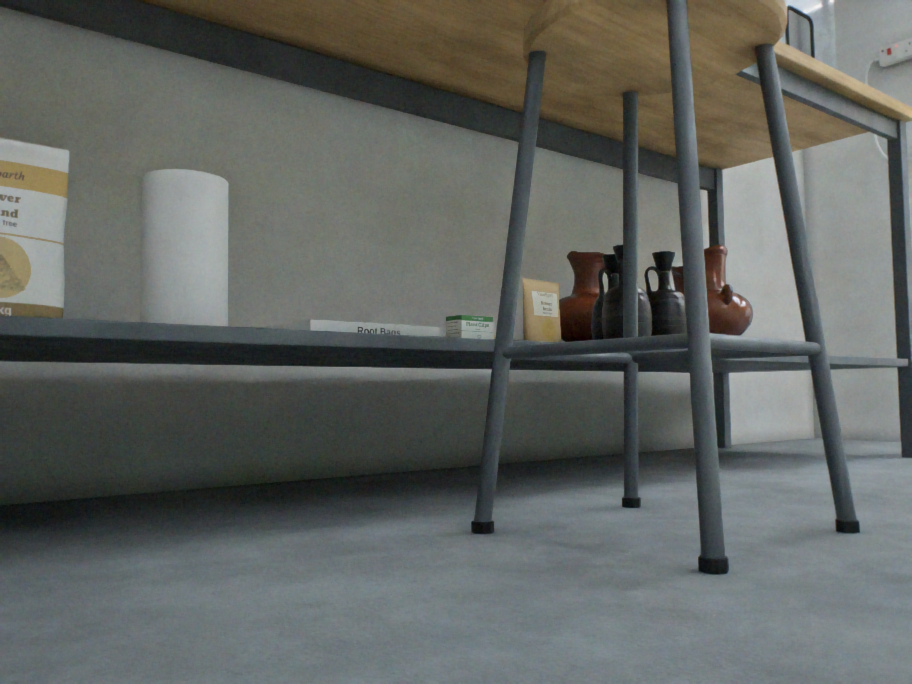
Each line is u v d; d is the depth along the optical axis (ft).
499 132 6.336
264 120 5.324
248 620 1.979
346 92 5.462
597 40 3.209
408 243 6.006
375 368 5.757
